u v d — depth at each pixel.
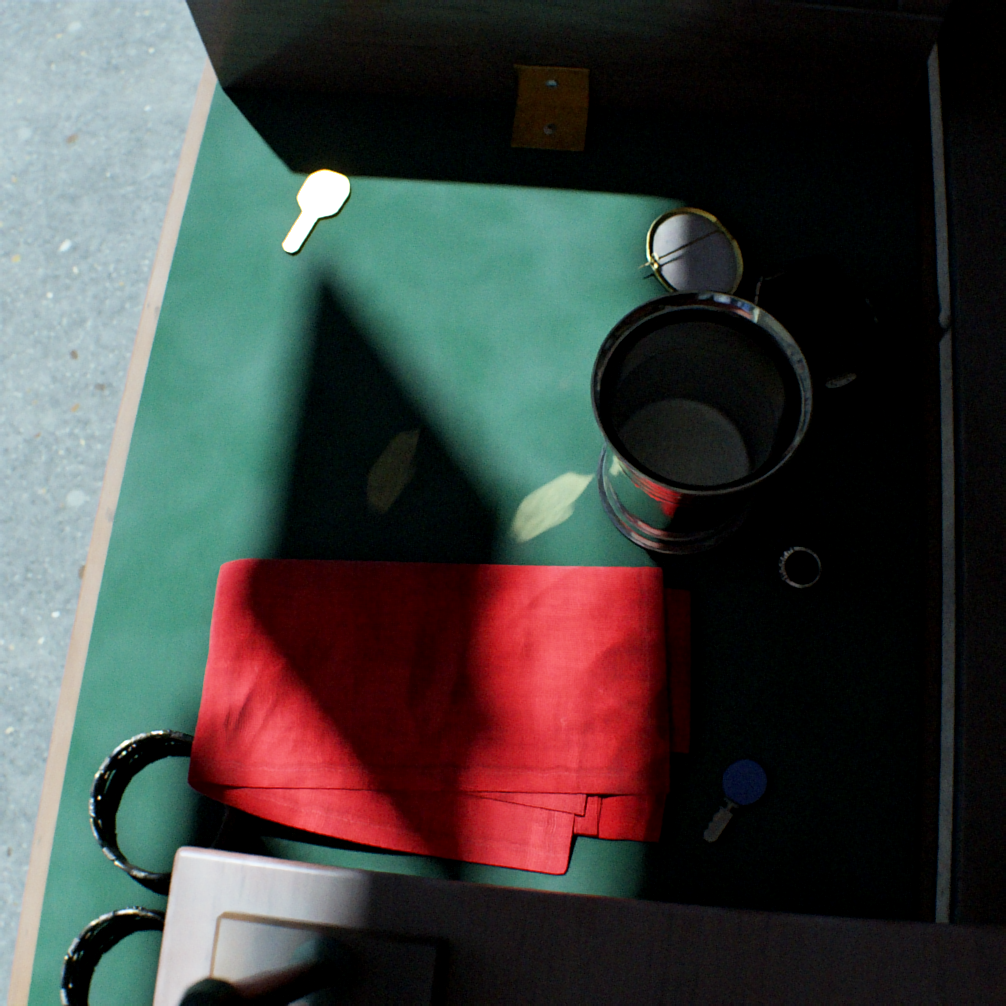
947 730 0.865
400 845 0.508
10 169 1.698
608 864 0.507
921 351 0.580
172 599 0.551
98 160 1.695
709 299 0.473
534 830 0.508
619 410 0.524
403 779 0.513
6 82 1.751
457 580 0.536
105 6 1.789
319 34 0.589
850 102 0.597
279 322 0.594
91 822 0.504
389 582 0.536
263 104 0.637
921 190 0.609
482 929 0.320
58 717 0.537
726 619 0.539
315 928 0.309
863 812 0.510
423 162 0.621
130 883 0.510
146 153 1.695
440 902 0.323
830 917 0.319
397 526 0.558
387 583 0.536
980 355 0.560
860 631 0.535
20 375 1.588
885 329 0.582
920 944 0.314
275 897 0.324
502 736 0.517
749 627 0.538
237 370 0.587
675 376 0.530
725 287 0.589
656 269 0.591
